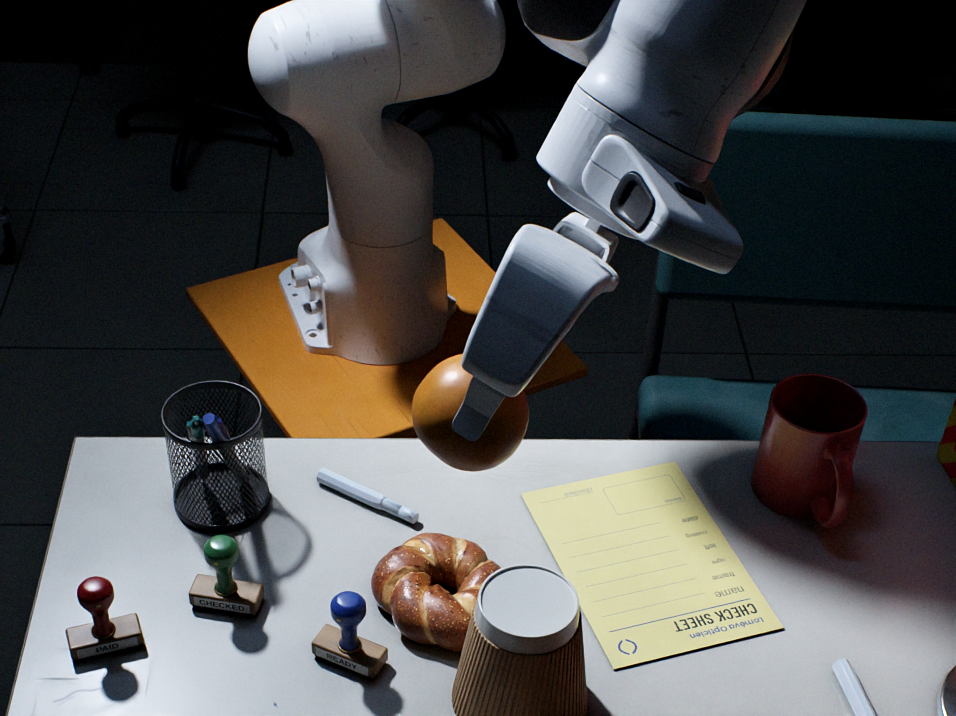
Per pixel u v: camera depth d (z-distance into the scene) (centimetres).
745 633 116.2
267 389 155.8
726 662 114.3
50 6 359.6
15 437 244.5
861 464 131.6
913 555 123.5
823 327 273.8
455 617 112.5
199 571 119.6
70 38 331.6
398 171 145.0
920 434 175.3
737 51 74.5
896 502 128.2
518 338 75.3
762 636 116.4
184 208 296.3
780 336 271.4
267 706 109.8
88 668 111.9
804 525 125.7
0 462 239.9
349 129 139.8
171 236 288.9
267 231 291.2
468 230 293.7
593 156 76.9
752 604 118.5
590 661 113.9
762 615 117.7
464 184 306.2
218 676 111.7
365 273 153.1
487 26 139.3
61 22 332.8
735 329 272.5
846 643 116.1
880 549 123.9
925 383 262.6
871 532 125.3
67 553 120.6
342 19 134.5
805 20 300.2
